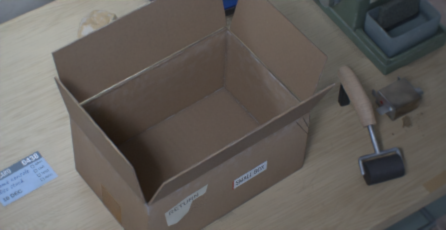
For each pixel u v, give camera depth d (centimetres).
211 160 145.7
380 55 178.4
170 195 150.9
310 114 176.2
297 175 169.0
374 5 180.8
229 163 155.1
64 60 154.5
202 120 174.5
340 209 165.4
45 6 189.3
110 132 167.7
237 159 155.8
